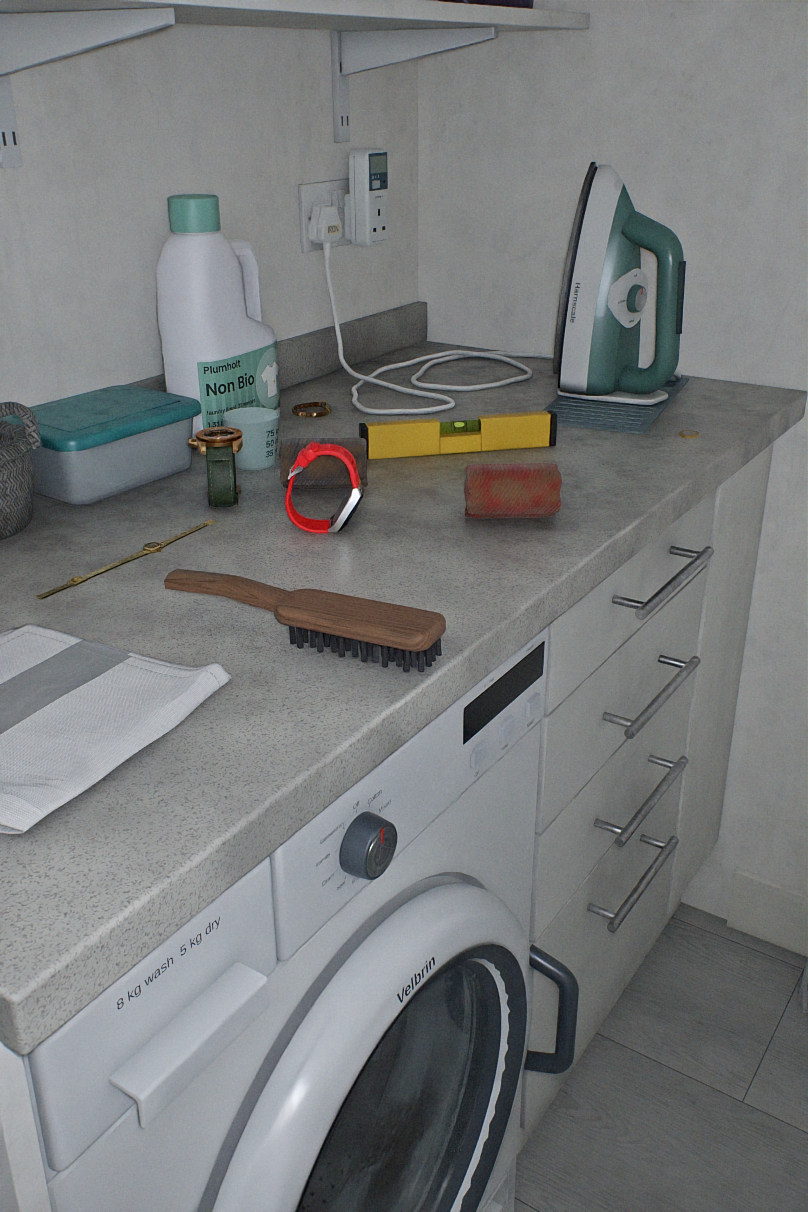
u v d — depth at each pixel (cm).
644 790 142.4
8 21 103.6
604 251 137.4
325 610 80.7
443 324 177.0
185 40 126.7
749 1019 168.4
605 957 145.0
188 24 126.6
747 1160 146.9
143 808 64.9
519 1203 141.4
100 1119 64.7
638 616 113.5
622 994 172.8
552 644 105.7
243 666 80.4
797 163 140.6
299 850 75.9
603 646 117.5
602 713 122.2
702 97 144.0
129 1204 69.9
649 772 142.4
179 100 127.9
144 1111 63.7
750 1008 170.3
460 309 174.4
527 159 159.7
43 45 102.3
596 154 154.0
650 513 108.9
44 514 108.6
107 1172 67.3
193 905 61.5
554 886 122.1
